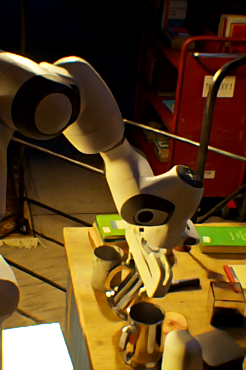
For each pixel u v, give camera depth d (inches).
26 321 112.45
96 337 61.13
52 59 248.99
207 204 154.39
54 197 152.29
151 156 155.90
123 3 279.82
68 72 42.93
